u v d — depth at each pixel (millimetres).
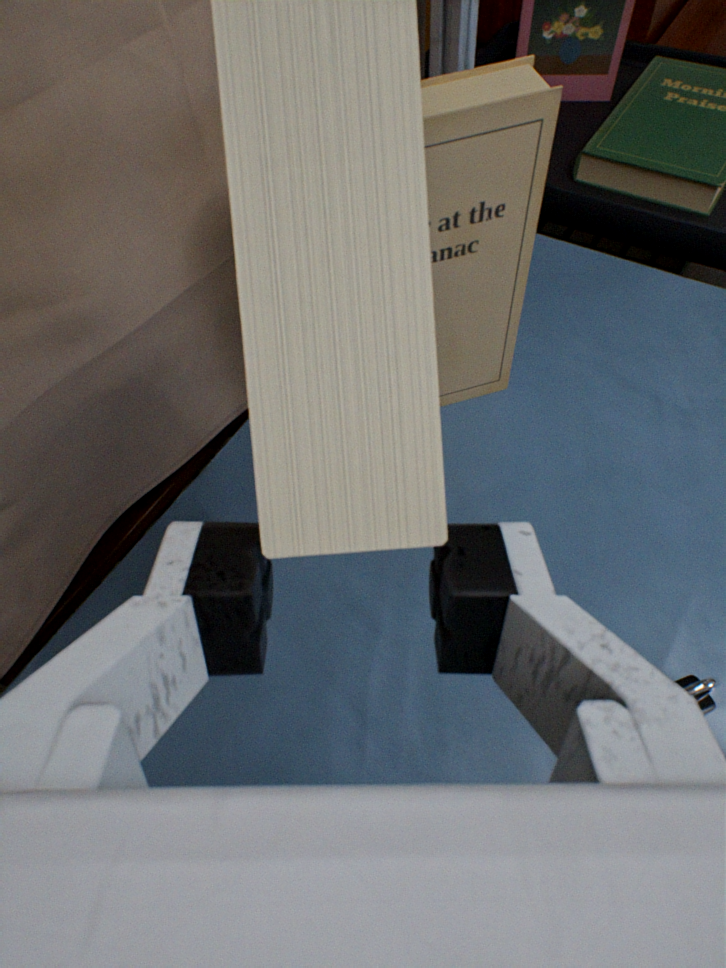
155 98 347
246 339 87
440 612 96
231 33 84
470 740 394
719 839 52
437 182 366
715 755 66
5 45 281
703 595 434
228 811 53
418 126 85
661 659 413
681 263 820
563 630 80
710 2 1146
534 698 87
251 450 526
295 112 85
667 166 692
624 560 452
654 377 540
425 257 87
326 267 87
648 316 579
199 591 84
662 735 68
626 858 50
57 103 309
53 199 330
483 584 87
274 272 87
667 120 739
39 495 417
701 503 472
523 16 773
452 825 53
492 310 462
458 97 349
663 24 1116
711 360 546
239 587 85
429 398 89
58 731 67
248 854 50
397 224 87
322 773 389
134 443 469
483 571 88
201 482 512
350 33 84
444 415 533
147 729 84
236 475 514
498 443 514
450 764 387
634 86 783
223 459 523
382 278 87
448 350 484
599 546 459
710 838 52
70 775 63
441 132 343
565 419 522
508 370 524
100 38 311
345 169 86
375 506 90
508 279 442
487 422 526
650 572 446
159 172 371
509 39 933
